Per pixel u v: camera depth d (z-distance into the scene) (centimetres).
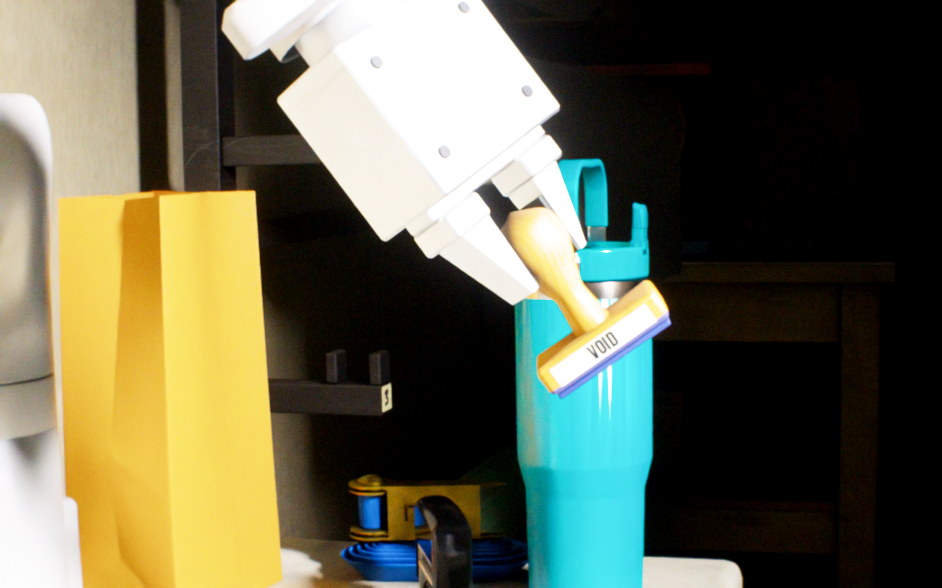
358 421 218.4
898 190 846.4
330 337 207.7
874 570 260.6
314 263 202.0
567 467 94.9
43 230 81.0
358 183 63.1
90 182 145.6
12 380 80.7
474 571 106.0
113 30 149.3
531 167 65.9
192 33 145.5
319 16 61.3
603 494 95.3
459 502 108.3
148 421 95.6
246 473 104.8
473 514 108.3
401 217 62.6
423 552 97.0
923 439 530.3
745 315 264.7
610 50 352.9
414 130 60.9
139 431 95.9
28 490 81.7
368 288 222.3
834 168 334.3
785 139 339.6
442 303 257.4
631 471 95.7
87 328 97.5
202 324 98.9
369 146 61.6
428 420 250.2
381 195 62.7
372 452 224.2
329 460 207.5
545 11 225.3
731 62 233.0
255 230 106.1
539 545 97.4
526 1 209.1
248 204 105.7
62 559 84.7
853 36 785.0
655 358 474.8
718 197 367.4
